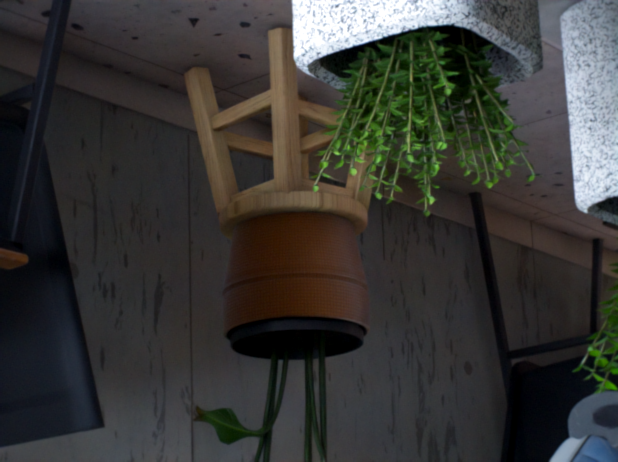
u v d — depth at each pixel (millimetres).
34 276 2549
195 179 3598
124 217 3421
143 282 3423
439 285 4165
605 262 4763
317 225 3271
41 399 2577
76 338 2514
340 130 811
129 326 3370
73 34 3302
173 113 3578
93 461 3226
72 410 2520
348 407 3816
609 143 980
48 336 2540
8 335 2599
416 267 4110
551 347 4150
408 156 774
